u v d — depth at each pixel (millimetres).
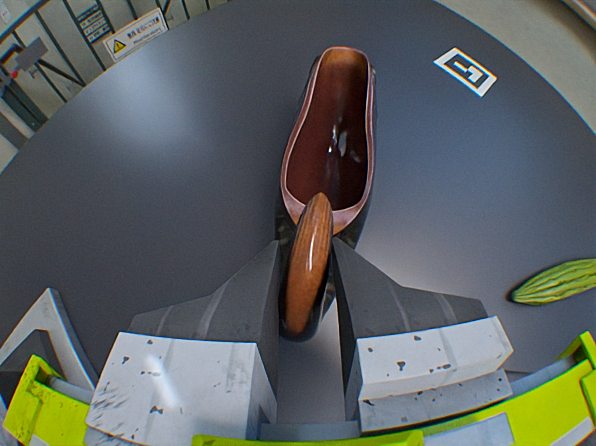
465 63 322
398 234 233
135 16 752
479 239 227
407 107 285
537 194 242
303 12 370
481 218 235
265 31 350
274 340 85
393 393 52
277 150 267
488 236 228
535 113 290
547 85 321
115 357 54
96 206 255
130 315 214
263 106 290
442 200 243
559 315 191
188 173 262
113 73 342
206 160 267
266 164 262
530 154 262
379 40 336
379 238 232
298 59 319
